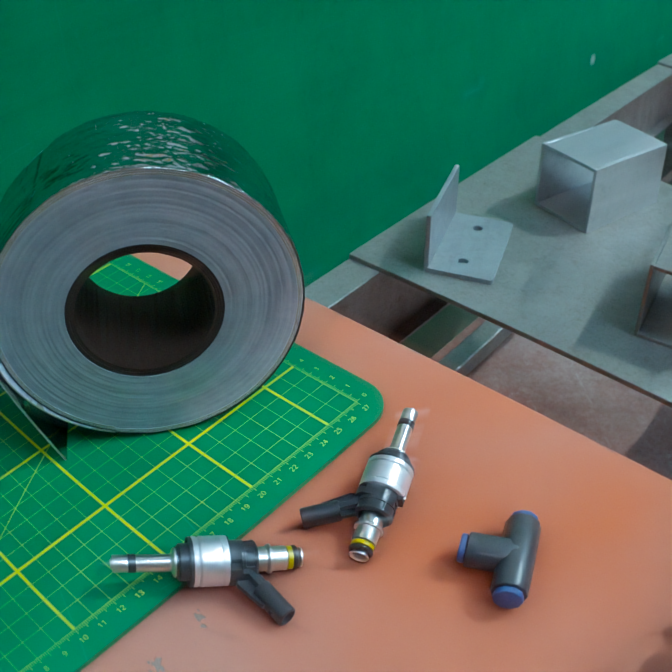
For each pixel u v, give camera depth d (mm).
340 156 944
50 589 308
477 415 392
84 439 374
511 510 346
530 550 312
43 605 302
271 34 771
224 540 310
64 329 330
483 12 1049
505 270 833
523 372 1331
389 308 924
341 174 961
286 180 888
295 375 409
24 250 303
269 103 814
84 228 304
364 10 861
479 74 1109
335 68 869
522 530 318
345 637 299
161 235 315
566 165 934
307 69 835
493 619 303
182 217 313
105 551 324
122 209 304
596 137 908
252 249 330
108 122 330
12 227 301
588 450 372
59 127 629
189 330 365
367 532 324
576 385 1305
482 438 380
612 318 771
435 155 1107
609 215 902
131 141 313
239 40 742
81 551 324
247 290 342
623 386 1301
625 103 1221
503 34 1114
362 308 878
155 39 665
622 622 299
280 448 371
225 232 322
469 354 1139
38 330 327
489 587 315
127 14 629
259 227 324
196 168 306
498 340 1190
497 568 309
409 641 297
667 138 1583
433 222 804
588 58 1380
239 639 297
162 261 496
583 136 908
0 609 298
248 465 363
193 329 363
